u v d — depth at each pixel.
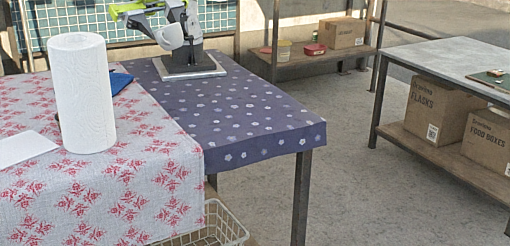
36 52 2.561
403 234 1.938
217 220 1.604
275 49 2.820
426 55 2.300
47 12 2.501
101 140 0.952
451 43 2.505
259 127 1.085
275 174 2.328
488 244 1.891
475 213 2.080
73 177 0.875
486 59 2.267
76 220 0.898
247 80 1.363
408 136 2.434
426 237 1.925
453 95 2.229
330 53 3.113
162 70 1.382
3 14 2.442
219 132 1.057
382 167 2.418
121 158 0.940
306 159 1.179
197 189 1.012
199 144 0.996
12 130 1.032
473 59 2.261
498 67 2.162
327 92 3.338
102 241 0.943
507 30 5.110
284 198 2.145
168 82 1.332
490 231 1.967
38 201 0.849
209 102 1.210
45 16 2.504
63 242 0.903
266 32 3.263
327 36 3.209
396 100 3.232
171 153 0.962
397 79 3.617
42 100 1.193
